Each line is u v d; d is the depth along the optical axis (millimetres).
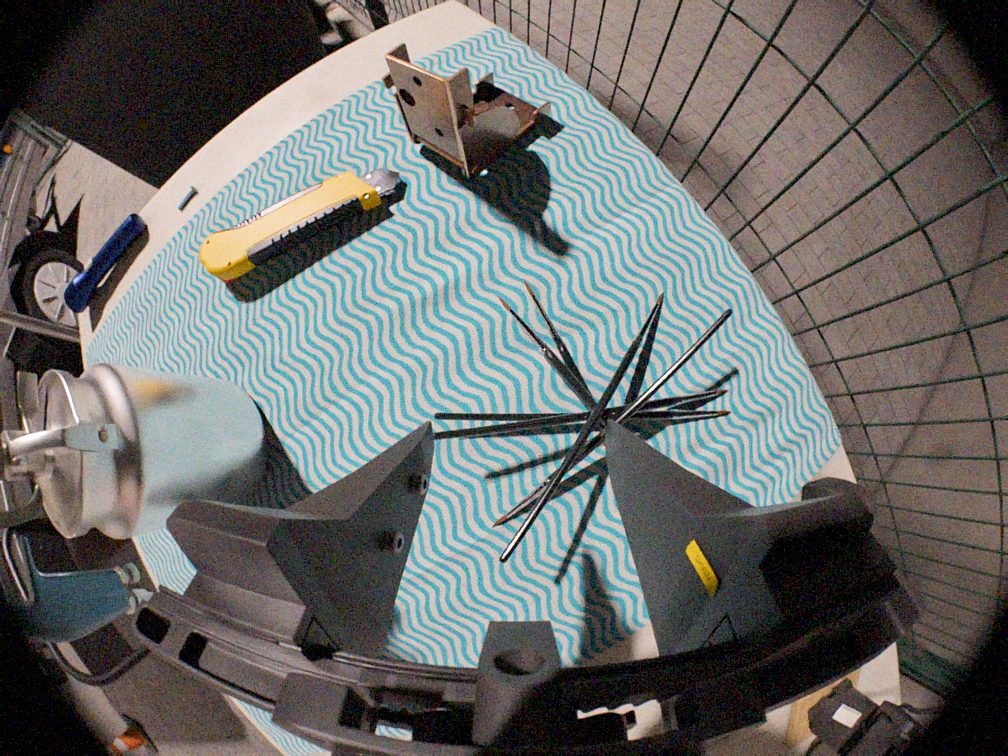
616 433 111
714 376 233
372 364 240
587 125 262
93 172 1227
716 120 1098
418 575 219
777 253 355
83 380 104
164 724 746
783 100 1126
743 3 1262
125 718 695
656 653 207
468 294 245
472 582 219
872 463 905
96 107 299
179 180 275
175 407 150
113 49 239
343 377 239
